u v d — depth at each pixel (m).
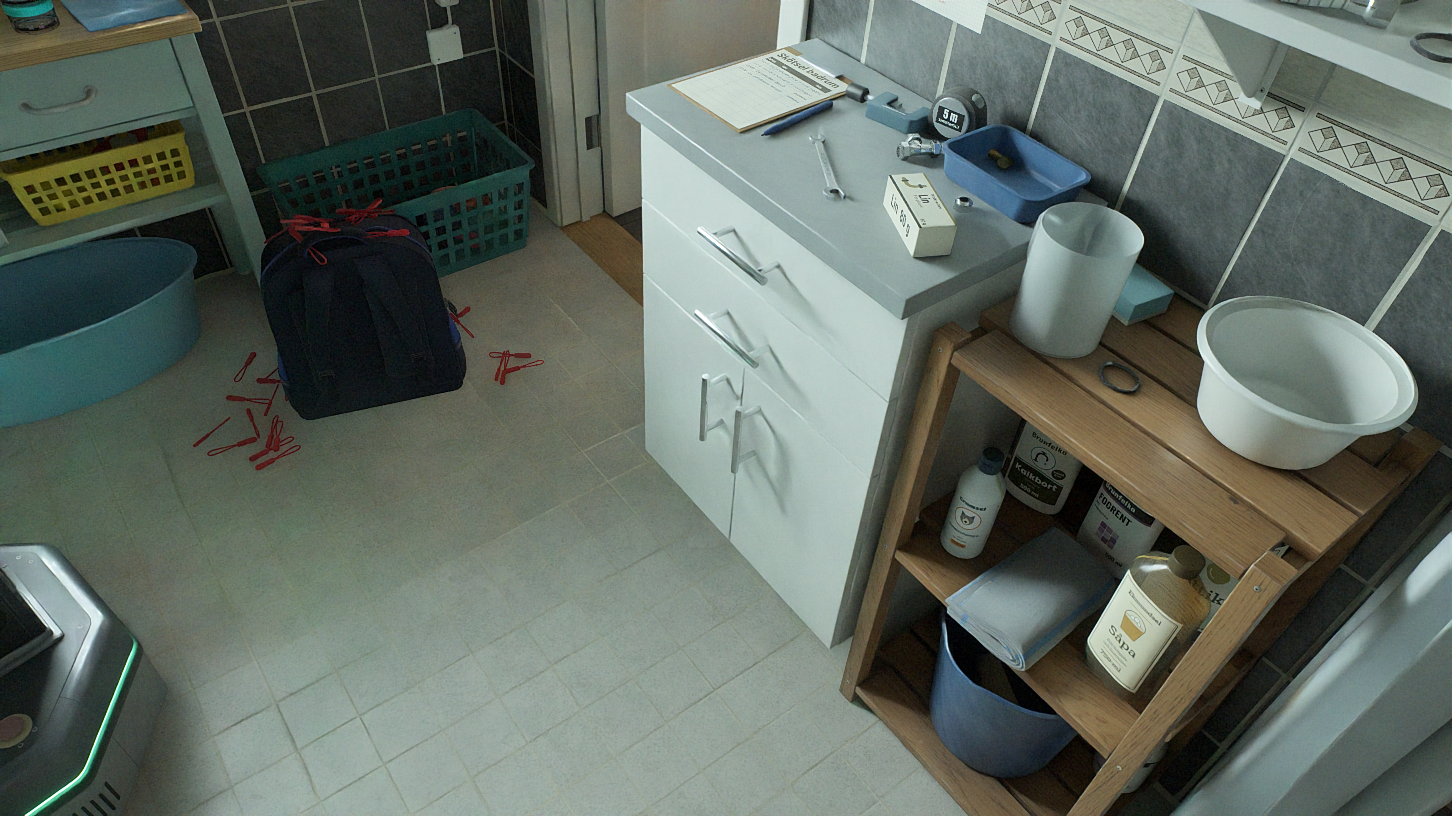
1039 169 1.191
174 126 1.865
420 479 1.911
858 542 1.346
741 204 1.228
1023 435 1.316
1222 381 0.898
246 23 2.051
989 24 1.209
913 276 1.042
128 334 1.967
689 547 1.823
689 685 1.617
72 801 1.300
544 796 1.472
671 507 1.890
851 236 1.091
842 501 1.321
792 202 1.136
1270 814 1.056
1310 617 1.179
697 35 2.409
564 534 1.831
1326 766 0.982
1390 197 0.921
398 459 1.946
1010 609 1.198
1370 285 0.968
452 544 1.801
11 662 1.311
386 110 2.357
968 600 1.220
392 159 2.421
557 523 1.848
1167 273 1.147
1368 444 0.975
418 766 1.496
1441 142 0.869
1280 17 0.705
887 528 1.297
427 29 2.299
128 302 2.181
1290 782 1.110
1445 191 0.882
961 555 1.290
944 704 1.430
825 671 1.648
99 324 1.898
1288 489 0.926
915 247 1.057
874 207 1.137
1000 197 1.124
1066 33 1.128
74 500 1.833
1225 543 0.874
